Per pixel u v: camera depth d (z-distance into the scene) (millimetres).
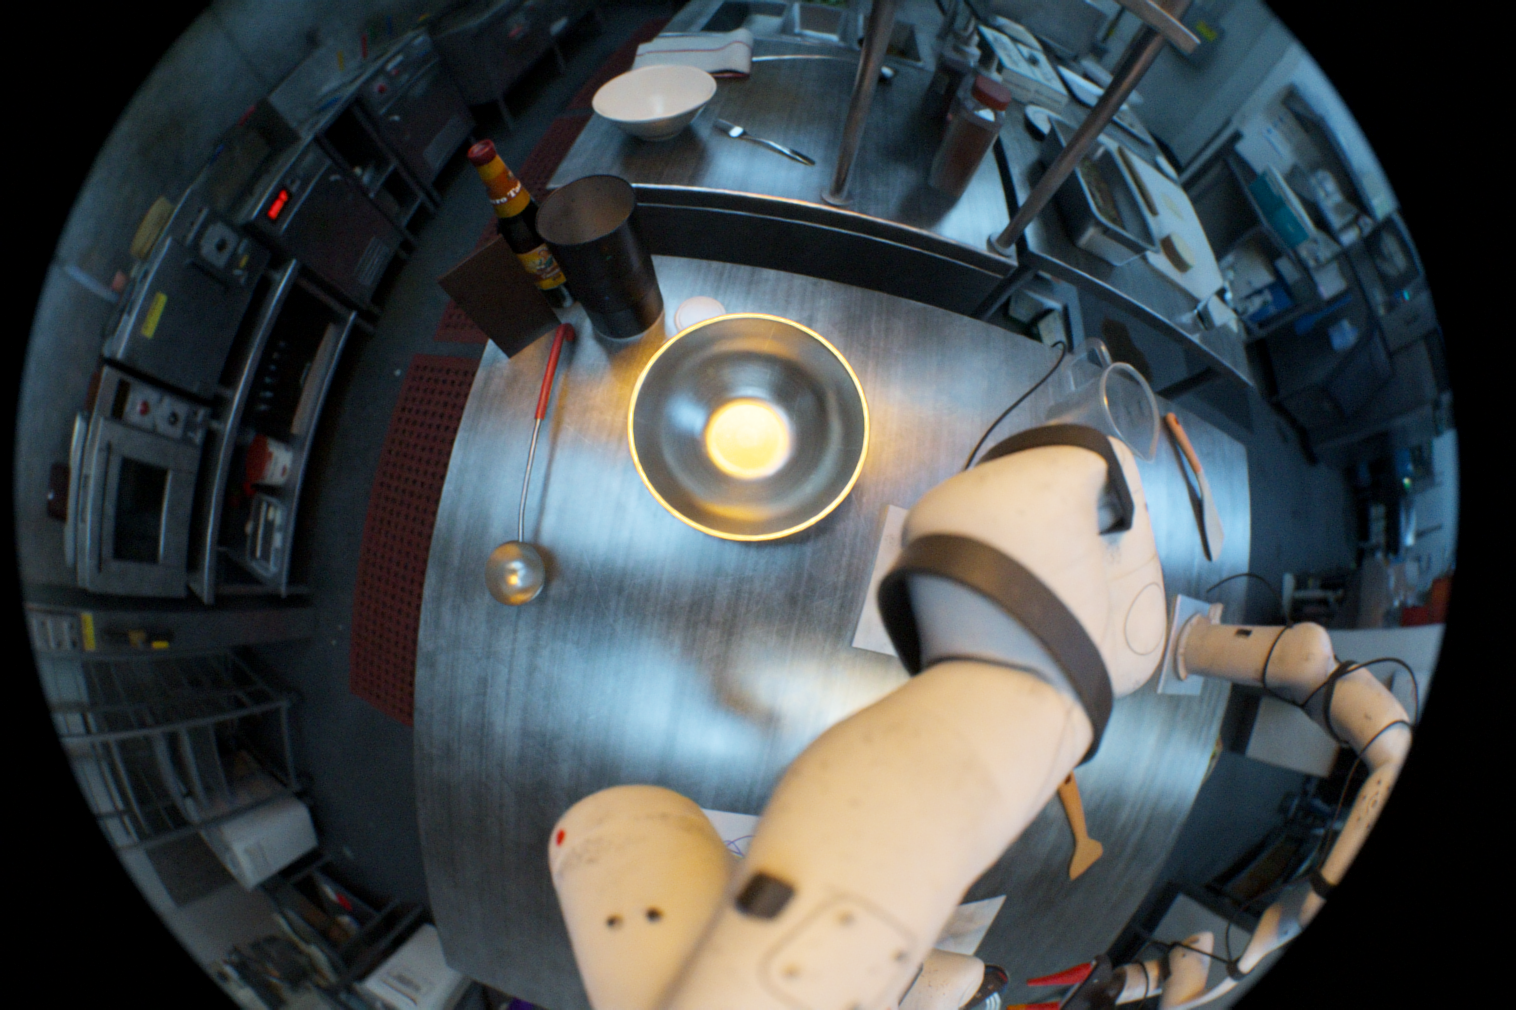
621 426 521
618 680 474
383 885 1062
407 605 1299
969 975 167
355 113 816
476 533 500
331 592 1311
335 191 930
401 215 1406
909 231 532
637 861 123
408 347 1474
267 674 1229
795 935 63
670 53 585
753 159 547
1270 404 1473
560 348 498
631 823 145
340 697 1238
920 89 598
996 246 517
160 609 484
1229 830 970
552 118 1700
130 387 335
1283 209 517
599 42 1871
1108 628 131
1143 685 458
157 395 462
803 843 86
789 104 575
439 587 489
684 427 504
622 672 475
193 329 541
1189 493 507
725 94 580
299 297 1204
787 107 573
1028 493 141
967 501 154
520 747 457
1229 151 698
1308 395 1061
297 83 611
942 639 161
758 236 621
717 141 555
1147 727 445
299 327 1255
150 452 452
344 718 1222
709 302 544
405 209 1412
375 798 1163
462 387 1427
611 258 378
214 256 541
